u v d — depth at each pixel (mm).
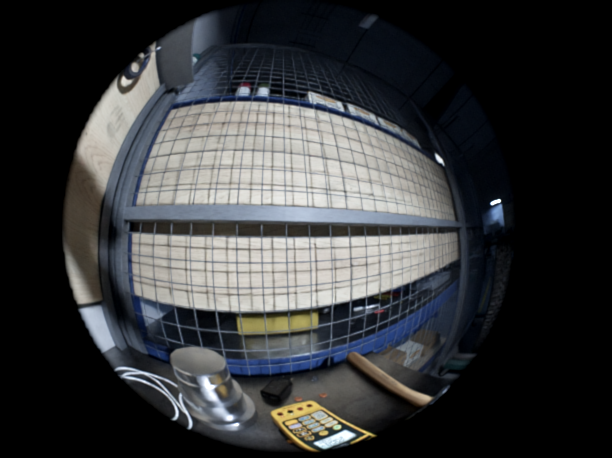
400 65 2496
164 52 120
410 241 538
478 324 476
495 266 317
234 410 92
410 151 673
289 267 417
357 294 445
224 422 65
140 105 219
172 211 301
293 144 488
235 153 440
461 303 527
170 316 514
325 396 169
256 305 380
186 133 415
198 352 152
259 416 112
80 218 90
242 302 373
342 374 241
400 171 599
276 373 337
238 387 142
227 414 80
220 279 372
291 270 416
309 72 3888
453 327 498
